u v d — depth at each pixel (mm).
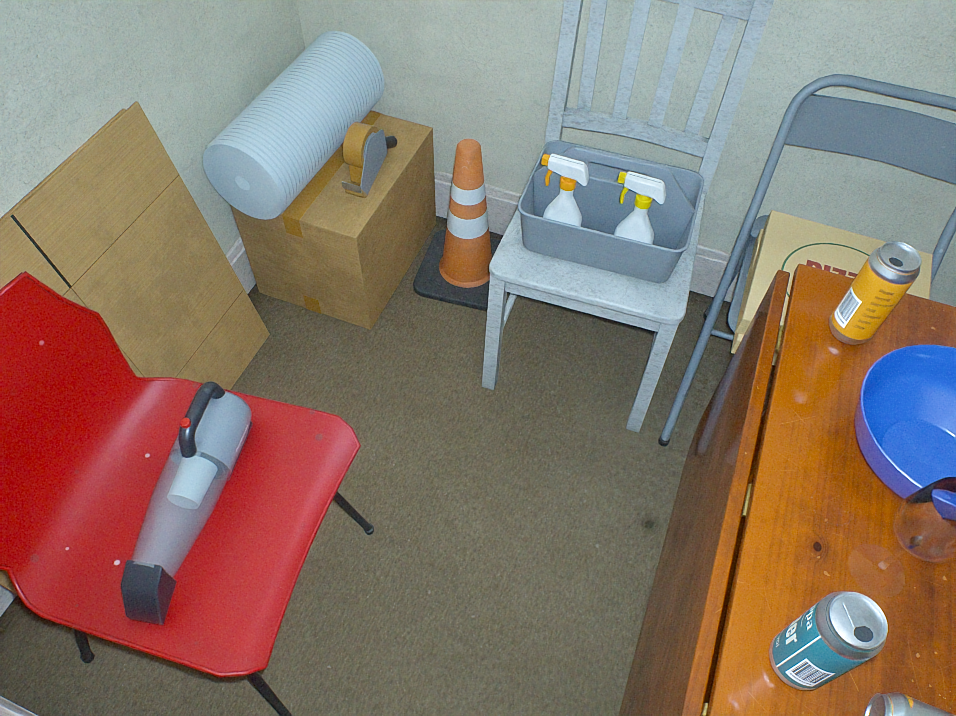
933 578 913
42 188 1344
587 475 1809
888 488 984
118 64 1439
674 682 945
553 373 1984
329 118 1783
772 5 1499
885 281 1003
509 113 1947
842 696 832
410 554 1686
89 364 1258
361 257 1834
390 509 1749
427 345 2032
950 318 1156
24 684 1513
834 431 1034
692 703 851
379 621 1598
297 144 1703
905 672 848
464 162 1825
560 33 1585
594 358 2016
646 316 1530
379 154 1832
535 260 1603
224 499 1273
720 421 1320
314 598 1625
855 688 838
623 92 1658
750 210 1613
